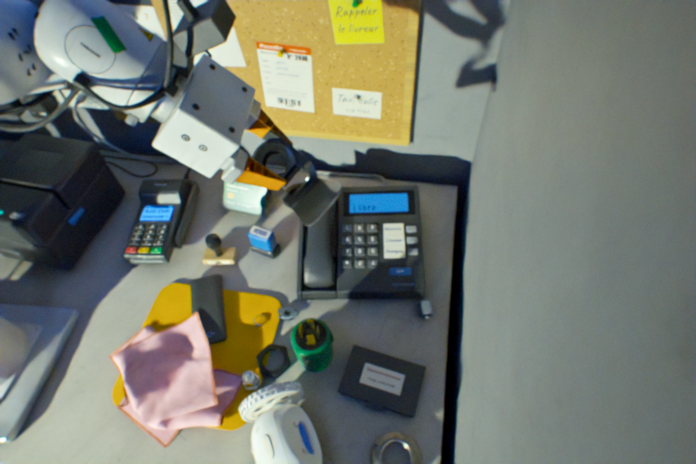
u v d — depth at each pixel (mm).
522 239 379
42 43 378
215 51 768
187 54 393
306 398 673
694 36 164
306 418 620
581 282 236
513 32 563
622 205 199
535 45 423
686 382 142
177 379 693
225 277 805
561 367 250
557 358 259
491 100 697
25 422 680
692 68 161
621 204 200
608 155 221
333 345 718
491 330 467
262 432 575
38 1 426
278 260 819
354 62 734
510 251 421
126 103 419
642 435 163
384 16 664
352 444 633
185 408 650
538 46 409
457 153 863
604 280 208
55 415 683
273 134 516
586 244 236
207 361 691
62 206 782
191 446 645
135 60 397
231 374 691
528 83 434
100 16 381
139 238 814
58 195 775
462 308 738
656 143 176
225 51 764
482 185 676
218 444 644
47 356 720
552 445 250
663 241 163
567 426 231
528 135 405
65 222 794
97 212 863
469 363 592
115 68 393
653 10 197
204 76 448
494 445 391
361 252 760
